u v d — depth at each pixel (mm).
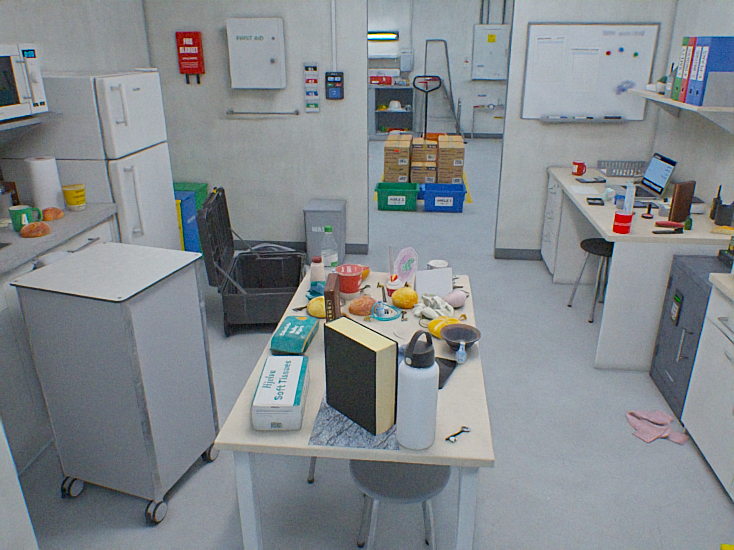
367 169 4386
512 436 2498
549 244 4158
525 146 4194
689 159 3513
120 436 1959
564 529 2019
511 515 2080
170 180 3226
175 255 2076
